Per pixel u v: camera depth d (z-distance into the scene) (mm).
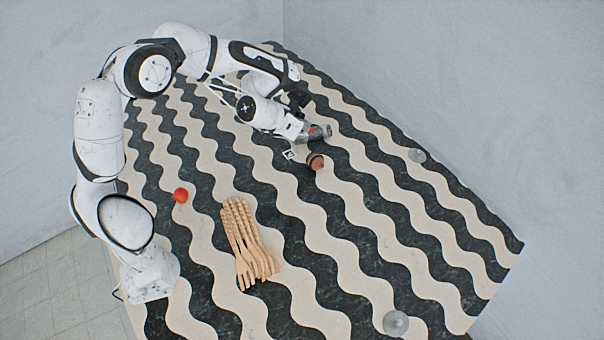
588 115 532
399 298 751
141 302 702
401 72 1181
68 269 1559
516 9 604
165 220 907
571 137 607
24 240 1525
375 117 1293
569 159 635
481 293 737
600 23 405
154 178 1026
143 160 1086
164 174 1041
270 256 799
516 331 1019
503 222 915
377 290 772
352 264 830
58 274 1516
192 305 722
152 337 640
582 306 667
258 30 1770
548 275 806
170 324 675
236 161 1093
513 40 666
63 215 1685
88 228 491
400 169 1086
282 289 774
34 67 1004
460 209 960
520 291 960
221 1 1475
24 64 954
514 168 855
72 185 1608
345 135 1204
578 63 506
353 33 1322
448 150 1131
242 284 765
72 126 1374
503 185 926
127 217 481
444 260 827
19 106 1053
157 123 1243
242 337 672
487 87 838
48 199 1519
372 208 965
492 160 938
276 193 1000
